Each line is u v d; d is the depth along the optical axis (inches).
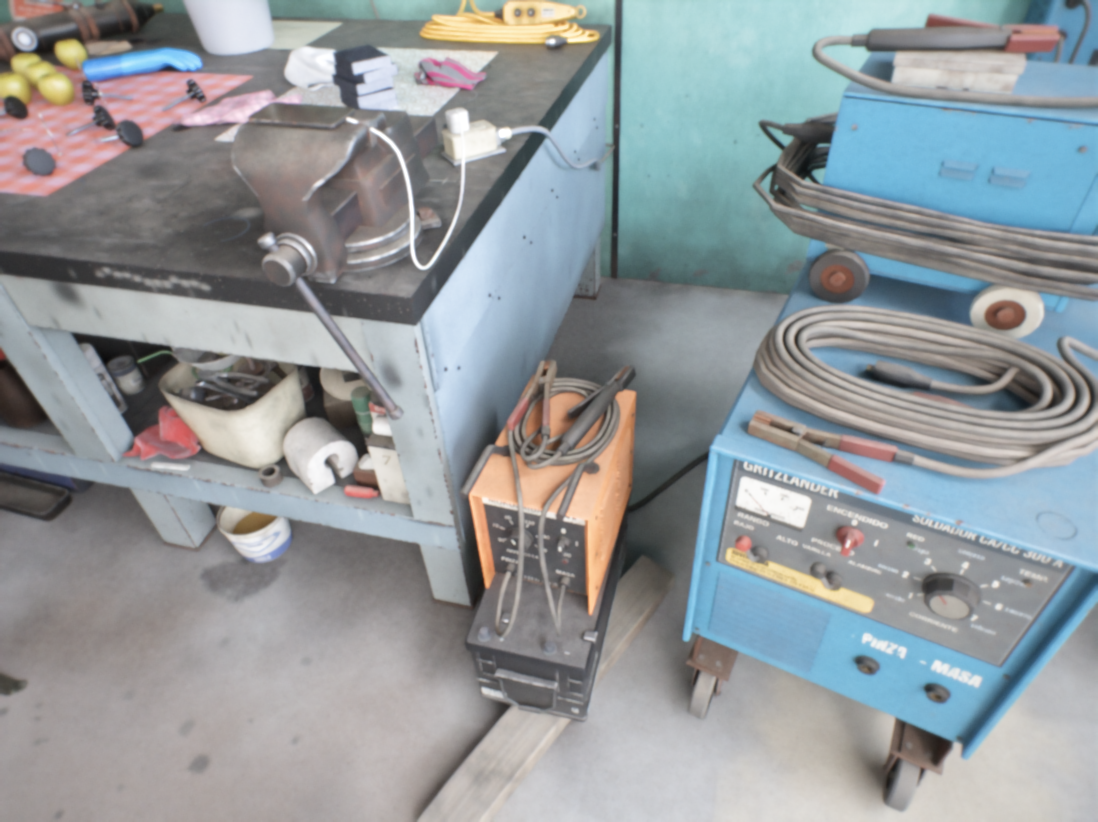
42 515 81.33
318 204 42.62
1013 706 61.91
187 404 63.14
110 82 81.21
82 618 72.61
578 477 47.86
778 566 46.92
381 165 48.51
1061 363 41.91
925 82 44.28
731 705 62.96
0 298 56.85
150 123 70.76
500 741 59.36
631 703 63.48
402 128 50.52
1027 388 43.82
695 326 105.45
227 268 48.96
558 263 83.26
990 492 38.51
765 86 92.01
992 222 44.86
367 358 50.95
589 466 50.53
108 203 57.49
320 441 63.69
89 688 66.90
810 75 89.87
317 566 76.08
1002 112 41.27
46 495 85.17
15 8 89.01
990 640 42.13
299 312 49.69
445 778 59.45
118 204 57.28
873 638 46.93
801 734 60.86
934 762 51.96
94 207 57.04
